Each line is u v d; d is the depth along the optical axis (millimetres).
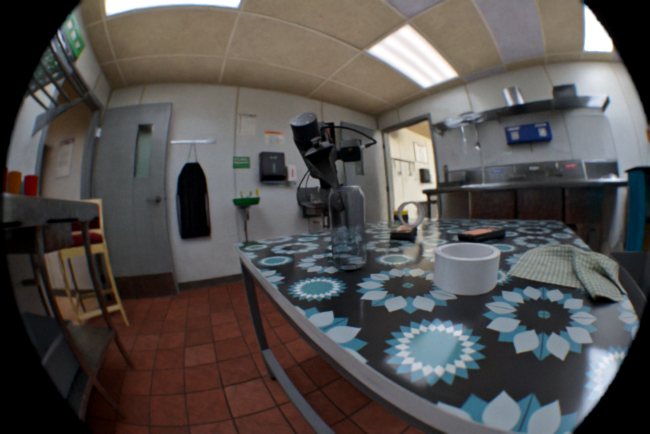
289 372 754
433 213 3965
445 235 572
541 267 196
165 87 1419
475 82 1763
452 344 123
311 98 2514
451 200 2364
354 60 1702
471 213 1593
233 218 1993
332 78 2041
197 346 848
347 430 409
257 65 1627
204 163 1794
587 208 617
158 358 626
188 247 1698
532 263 222
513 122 1500
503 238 421
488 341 110
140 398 294
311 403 558
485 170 1872
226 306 1421
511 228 523
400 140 3725
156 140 1359
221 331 1056
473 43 1113
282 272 360
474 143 1989
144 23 513
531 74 1089
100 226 903
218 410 436
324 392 624
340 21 1126
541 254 236
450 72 1721
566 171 1012
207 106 1756
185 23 757
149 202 1355
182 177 1633
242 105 1996
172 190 1601
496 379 68
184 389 490
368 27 1193
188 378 571
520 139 1414
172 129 1551
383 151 3258
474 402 59
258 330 675
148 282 1304
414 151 4023
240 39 1177
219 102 1832
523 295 153
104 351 286
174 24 708
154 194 1385
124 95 1109
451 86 2024
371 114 3156
